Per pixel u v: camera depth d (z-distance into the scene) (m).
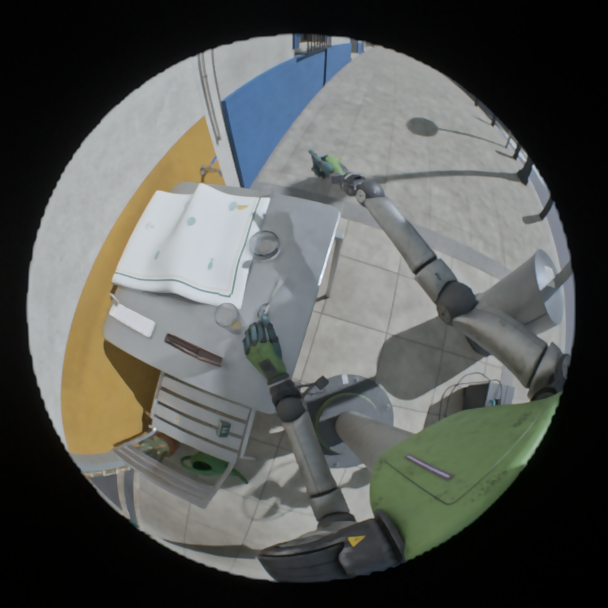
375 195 0.558
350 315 1.519
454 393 1.368
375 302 1.543
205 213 0.797
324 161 0.671
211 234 0.805
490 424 0.234
